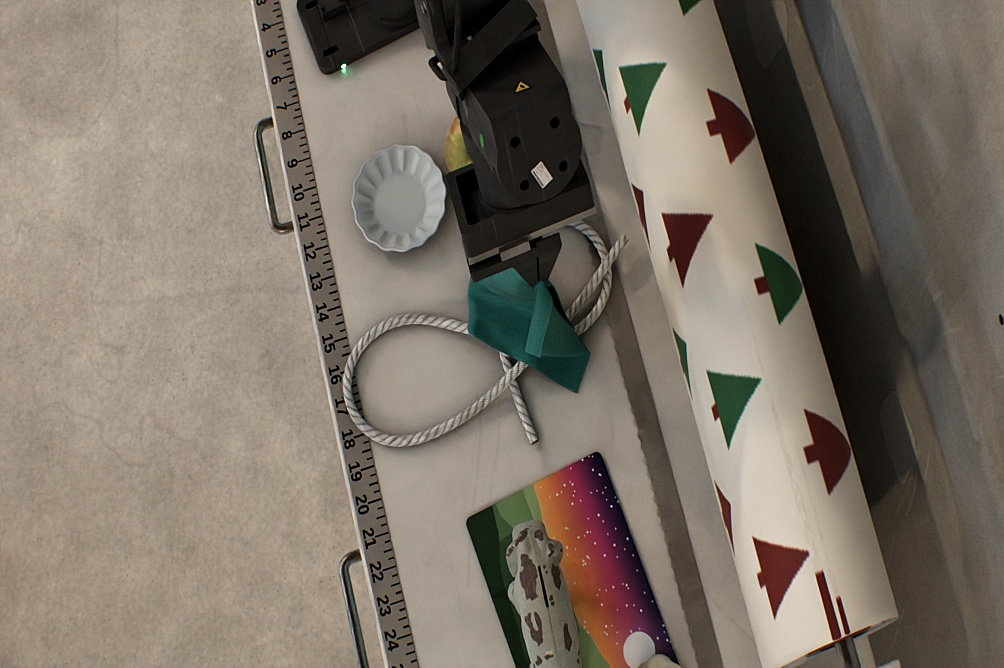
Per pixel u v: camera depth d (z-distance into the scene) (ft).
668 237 3.507
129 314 6.949
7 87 7.315
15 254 7.041
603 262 3.878
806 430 3.215
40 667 6.448
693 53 3.485
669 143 3.474
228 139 7.216
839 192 4.297
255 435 6.776
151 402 6.821
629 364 3.846
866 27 3.758
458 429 3.801
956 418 3.722
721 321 3.345
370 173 3.973
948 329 3.651
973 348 3.507
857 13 3.800
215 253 7.039
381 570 3.689
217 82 7.310
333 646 6.493
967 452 3.689
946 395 3.762
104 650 6.476
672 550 3.703
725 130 3.430
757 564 3.289
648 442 3.785
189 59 7.350
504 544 3.705
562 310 3.679
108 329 6.926
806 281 4.846
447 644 3.639
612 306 3.893
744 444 3.292
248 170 7.166
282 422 6.794
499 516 3.726
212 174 7.161
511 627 3.644
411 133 4.045
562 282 3.918
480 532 3.714
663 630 3.641
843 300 4.488
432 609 3.665
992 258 3.274
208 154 7.193
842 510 3.171
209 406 6.816
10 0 7.470
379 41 4.092
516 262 3.152
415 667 3.618
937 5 3.261
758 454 3.256
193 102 7.278
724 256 3.350
